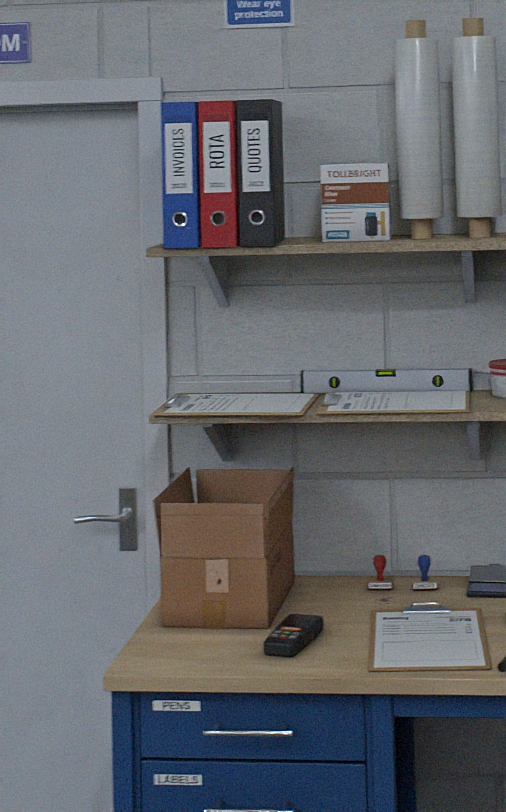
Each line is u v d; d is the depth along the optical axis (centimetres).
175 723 256.2
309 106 318.8
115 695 256.7
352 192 297.2
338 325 314.9
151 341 317.6
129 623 323.1
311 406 295.9
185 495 304.1
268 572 278.6
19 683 324.9
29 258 331.2
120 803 255.3
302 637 265.2
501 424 309.7
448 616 280.0
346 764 252.7
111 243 329.4
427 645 264.2
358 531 311.4
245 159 292.0
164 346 317.2
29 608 325.8
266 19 320.6
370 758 252.2
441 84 316.4
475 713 250.3
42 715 323.8
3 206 332.6
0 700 325.1
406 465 311.3
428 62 299.3
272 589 282.1
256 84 320.4
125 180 330.0
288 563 300.1
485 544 308.4
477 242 286.9
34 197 332.0
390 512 311.2
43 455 327.8
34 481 327.6
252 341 316.6
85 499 326.1
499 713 249.8
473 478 309.6
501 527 308.3
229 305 317.7
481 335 311.5
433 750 306.7
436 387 308.6
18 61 326.1
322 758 253.1
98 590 324.4
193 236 292.1
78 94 323.1
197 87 321.8
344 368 314.1
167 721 256.4
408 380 309.4
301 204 317.5
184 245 292.2
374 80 317.6
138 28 324.1
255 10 321.0
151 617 286.0
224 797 254.5
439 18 317.0
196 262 319.1
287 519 300.3
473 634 269.4
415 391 307.2
